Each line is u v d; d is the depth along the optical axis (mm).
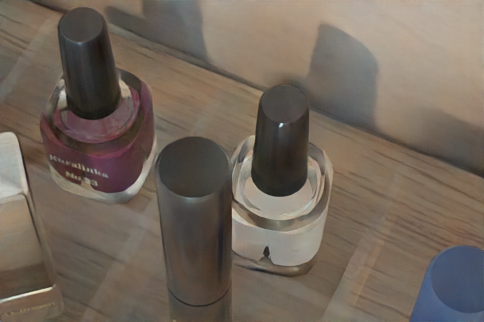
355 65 379
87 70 330
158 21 407
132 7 407
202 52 411
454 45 349
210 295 286
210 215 250
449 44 349
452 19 339
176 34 409
